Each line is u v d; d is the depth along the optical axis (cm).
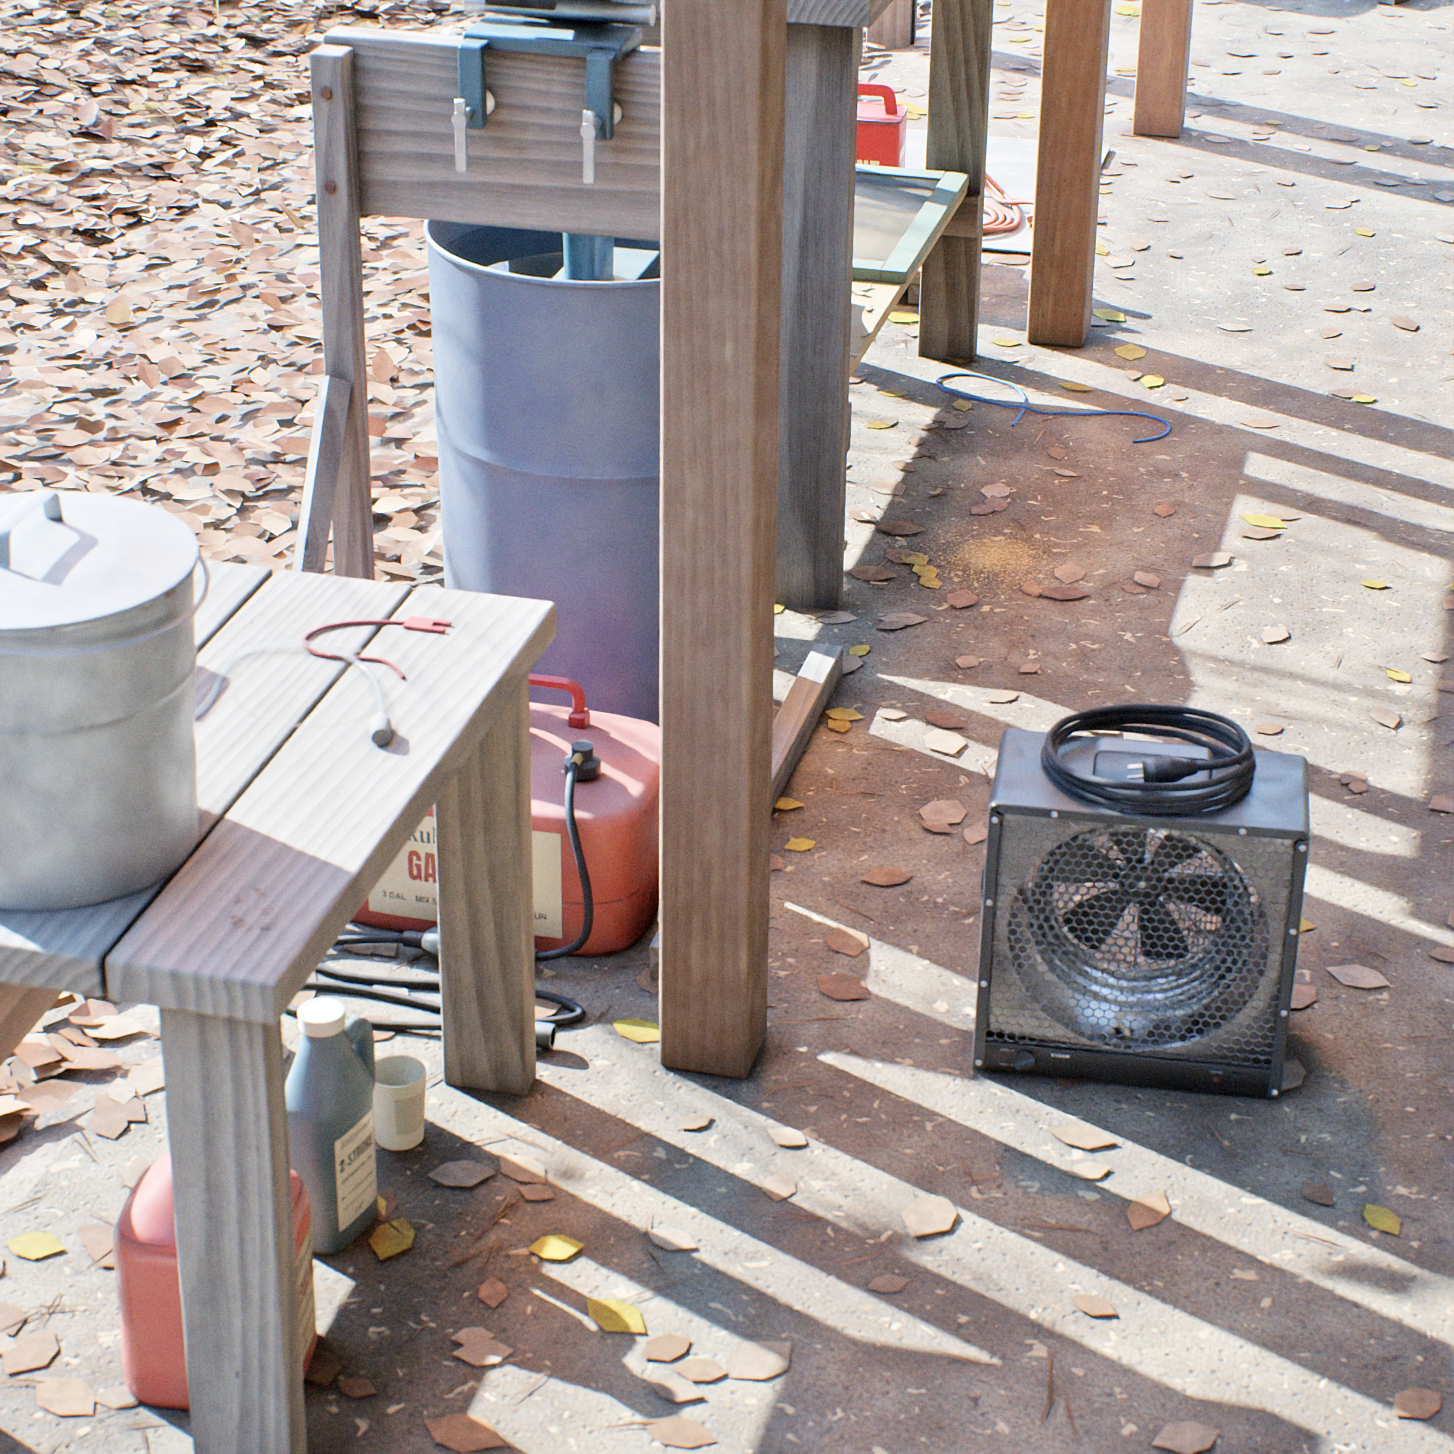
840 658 389.1
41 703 230.9
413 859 330.7
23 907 239.1
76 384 528.0
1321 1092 310.4
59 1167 296.6
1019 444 461.0
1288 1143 302.5
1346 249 542.4
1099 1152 300.8
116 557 236.2
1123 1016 311.1
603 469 344.0
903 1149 300.9
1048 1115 306.3
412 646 281.3
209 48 731.4
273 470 466.5
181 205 638.5
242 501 464.8
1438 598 414.6
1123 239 545.8
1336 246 543.8
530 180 329.6
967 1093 309.5
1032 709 384.3
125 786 237.3
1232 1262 285.6
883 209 465.8
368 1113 284.2
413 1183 295.0
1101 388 481.7
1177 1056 308.4
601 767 332.8
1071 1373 271.3
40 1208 290.8
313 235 601.9
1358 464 455.7
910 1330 276.3
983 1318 277.9
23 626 227.4
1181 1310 279.3
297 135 679.7
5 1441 261.8
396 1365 271.2
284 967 232.7
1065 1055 310.2
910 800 363.2
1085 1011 314.5
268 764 262.5
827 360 393.9
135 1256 258.9
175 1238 258.3
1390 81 637.7
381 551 430.1
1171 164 585.3
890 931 337.0
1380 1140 303.2
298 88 710.2
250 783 259.0
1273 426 468.5
